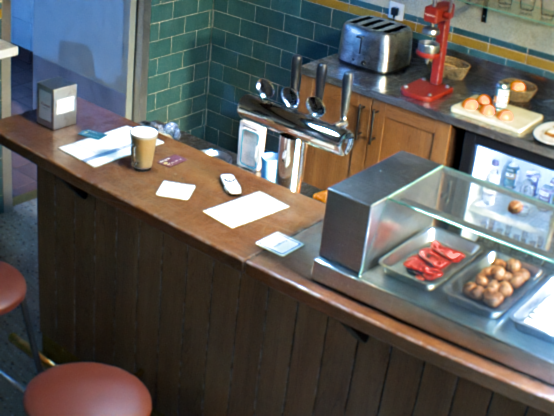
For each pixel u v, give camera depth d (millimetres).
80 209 3215
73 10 5514
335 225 2300
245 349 2794
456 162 4164
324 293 2294
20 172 5232
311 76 4455
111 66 5361
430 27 4129
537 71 4295
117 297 3168
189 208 2686
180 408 3057
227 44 5576
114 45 5313
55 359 3534
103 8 5326
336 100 4416
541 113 4067
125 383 2382
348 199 2261
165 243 2951
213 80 5700
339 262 2310
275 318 2688
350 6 4954
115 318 3199
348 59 4530
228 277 2788
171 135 3558
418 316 2149
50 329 3491
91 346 3330
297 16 5199
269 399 2763
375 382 2476
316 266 2336
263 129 3306
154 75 5369
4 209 4765
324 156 4517
